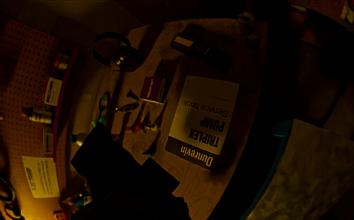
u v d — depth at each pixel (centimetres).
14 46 13.4
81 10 35.8
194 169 28.7
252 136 97.7
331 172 9.7
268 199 16.6
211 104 29.3
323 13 30.2
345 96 46.8
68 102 43.9
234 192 74.8
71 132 49.0
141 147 37.7
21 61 19.1
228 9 129.8
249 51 27.3
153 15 72.2
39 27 22.2
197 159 28.3
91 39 46.7
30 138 27.3
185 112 32.1
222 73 29.9
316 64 71.5
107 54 57.0
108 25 51.1
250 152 78.9
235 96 26.9
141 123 37.6
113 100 49.7
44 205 26.1
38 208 20.9
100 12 44.3
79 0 32.2
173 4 82.7
